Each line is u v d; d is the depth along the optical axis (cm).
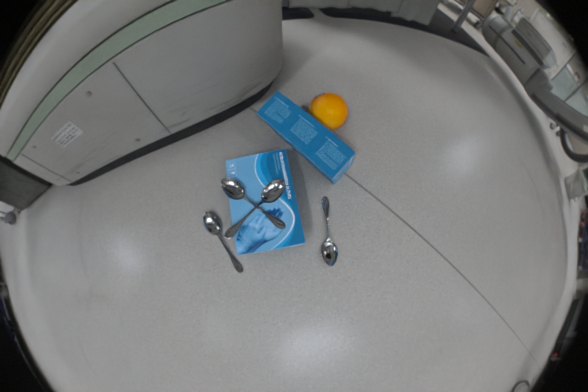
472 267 36.0
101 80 18.1
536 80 37.3
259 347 31.9
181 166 42.8
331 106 37.8
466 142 47.1
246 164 37.0
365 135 45.8
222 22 22.0
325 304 34.9
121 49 16.2
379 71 53.6
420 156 44.6
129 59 18.4
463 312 32.4
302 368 30.4
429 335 31.5
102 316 29.9
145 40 17.4
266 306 34.7
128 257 36.0
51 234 34.9
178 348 30.3
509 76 73.4
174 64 24.2
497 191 42.4
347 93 49.7
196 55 25.0
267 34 30.2
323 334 33.0
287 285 36.0
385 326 33.1
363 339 32.4
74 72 13.1
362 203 40.9
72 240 35.5
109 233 37.3
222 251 37.7
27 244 30.7
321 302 35.0
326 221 39.1
